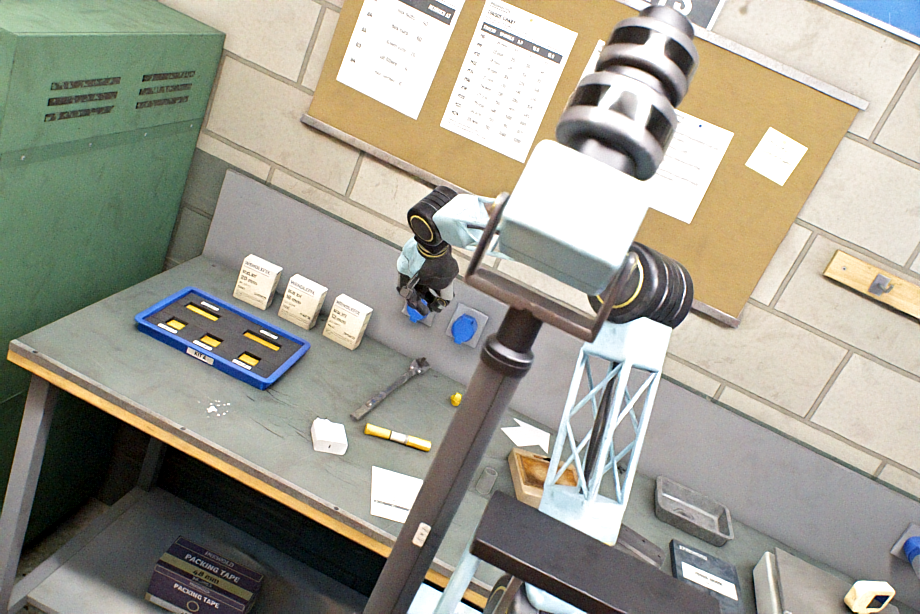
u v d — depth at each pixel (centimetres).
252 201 215.4
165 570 209.1
